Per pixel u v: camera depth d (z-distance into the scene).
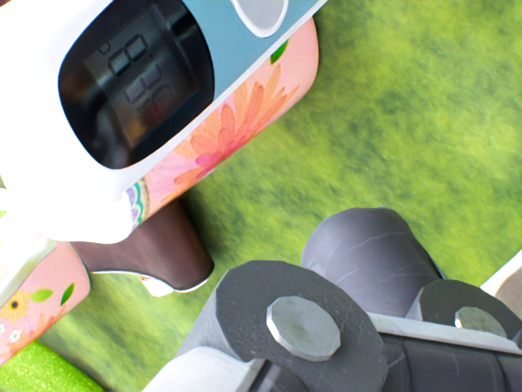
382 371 0.097
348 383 0.094
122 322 0.649
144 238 0.485
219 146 0.349
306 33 0.358
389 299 0.150
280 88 0.359
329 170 0.412
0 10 0.206
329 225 0.160
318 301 0.101
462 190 0.370
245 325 0.094
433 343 0.104
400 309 0.149
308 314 0.098
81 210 0.377
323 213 0.434
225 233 0.496
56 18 0.193
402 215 0.401
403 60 0.347
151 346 0.644
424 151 0.370
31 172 0.200
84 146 0.196
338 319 0.100
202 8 0.209
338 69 0.370
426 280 0.152
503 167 0.350
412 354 0.101
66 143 0.195
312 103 0.391
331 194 0.422
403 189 0.391
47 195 0.205
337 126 0.391
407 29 0.336
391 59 0.350
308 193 0.431
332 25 0.357
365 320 0.102
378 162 0.390
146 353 0.657
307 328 0.097
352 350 0.098
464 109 0.344
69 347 0.741
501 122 0.337
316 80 0.381
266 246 0.480
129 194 0.325
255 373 0.089
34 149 0.197
